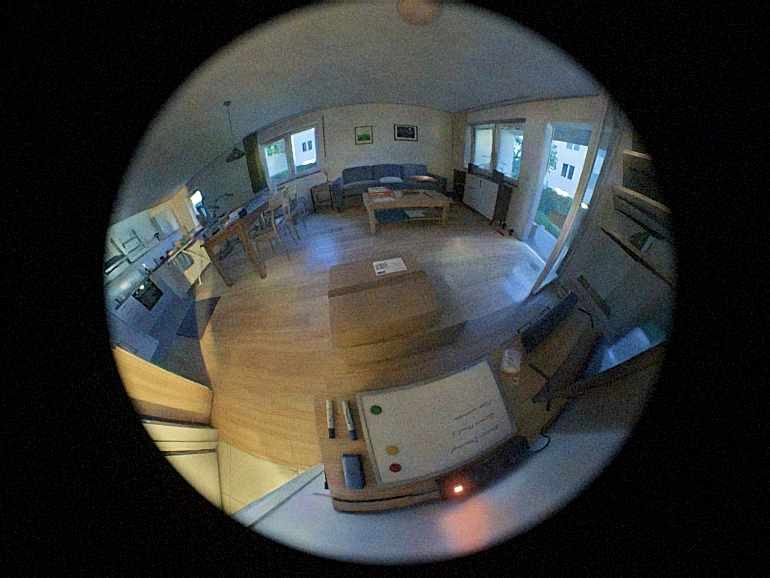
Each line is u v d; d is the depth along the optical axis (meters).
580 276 0.807
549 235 2.393
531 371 0.314
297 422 0.482
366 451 0.211
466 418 0.262
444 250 1.628
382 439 0.239
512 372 0.328
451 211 2.565
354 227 2.081
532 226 1.901
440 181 2.449
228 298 1.148
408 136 2.325
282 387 0.634
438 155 2.728
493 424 0.222
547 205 4.075
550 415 0.160
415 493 0.100
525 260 1.529
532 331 0.378
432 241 1.760
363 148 2.409
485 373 0.357
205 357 0.556
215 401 0.337
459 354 0.836
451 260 1.503
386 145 2.444
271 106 0.725
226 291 1.234
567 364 0.198
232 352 0.705
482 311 1.053
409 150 2.595
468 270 1.392
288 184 2.487
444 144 2.511
